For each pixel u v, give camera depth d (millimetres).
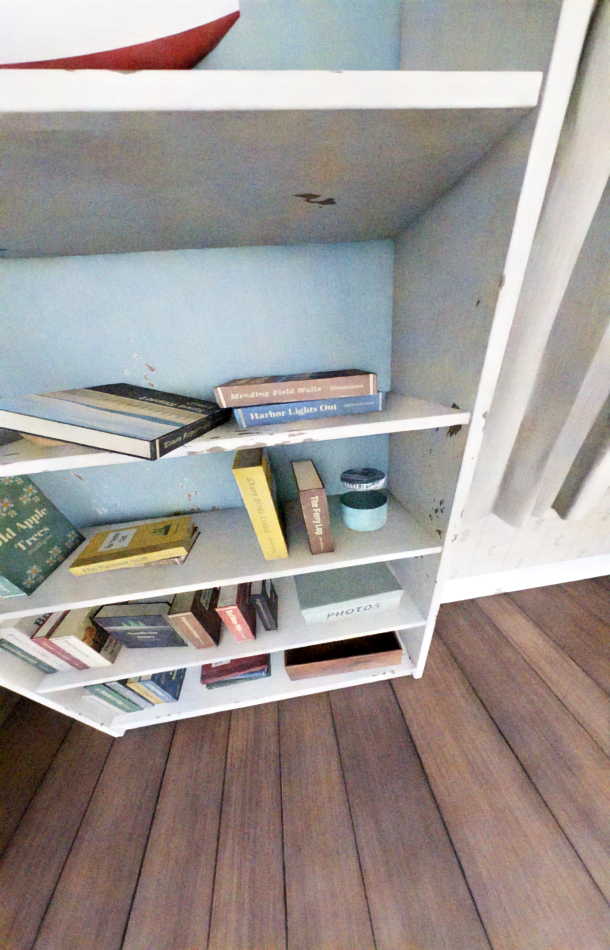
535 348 464
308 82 191
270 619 664
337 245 445
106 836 645
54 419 260
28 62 225
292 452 650
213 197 294
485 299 300
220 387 361
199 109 192
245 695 825
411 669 857
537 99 212
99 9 212
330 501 709
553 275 405
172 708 809
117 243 381
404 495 646
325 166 261
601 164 338
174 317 468
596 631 993
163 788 710
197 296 456
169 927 534
